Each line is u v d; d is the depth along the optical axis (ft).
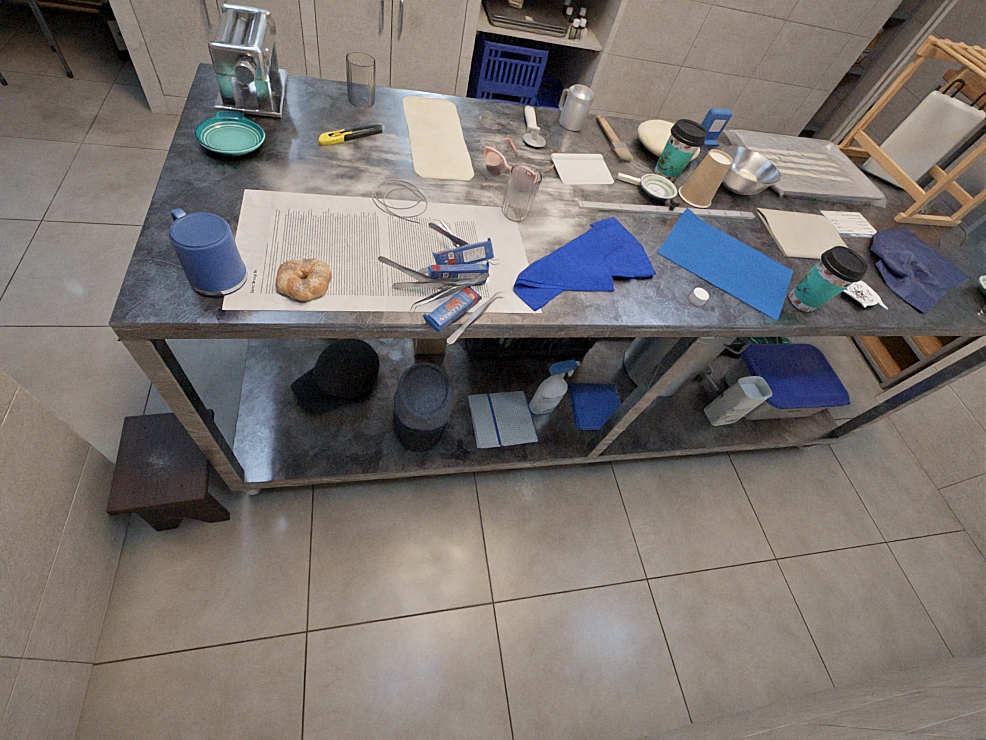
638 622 4.719
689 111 9.042
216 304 2.439
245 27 3.341
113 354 5.152
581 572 4.878
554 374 4.524
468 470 4.726
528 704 4.146
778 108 9.290
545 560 4.871
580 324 2.895
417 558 4.628
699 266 3.468
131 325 2.285
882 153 4.673
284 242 2.768
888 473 6.480
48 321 5.210
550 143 4.011
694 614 4.876
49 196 6.174
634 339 6.087
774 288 3.505
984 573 5.890
